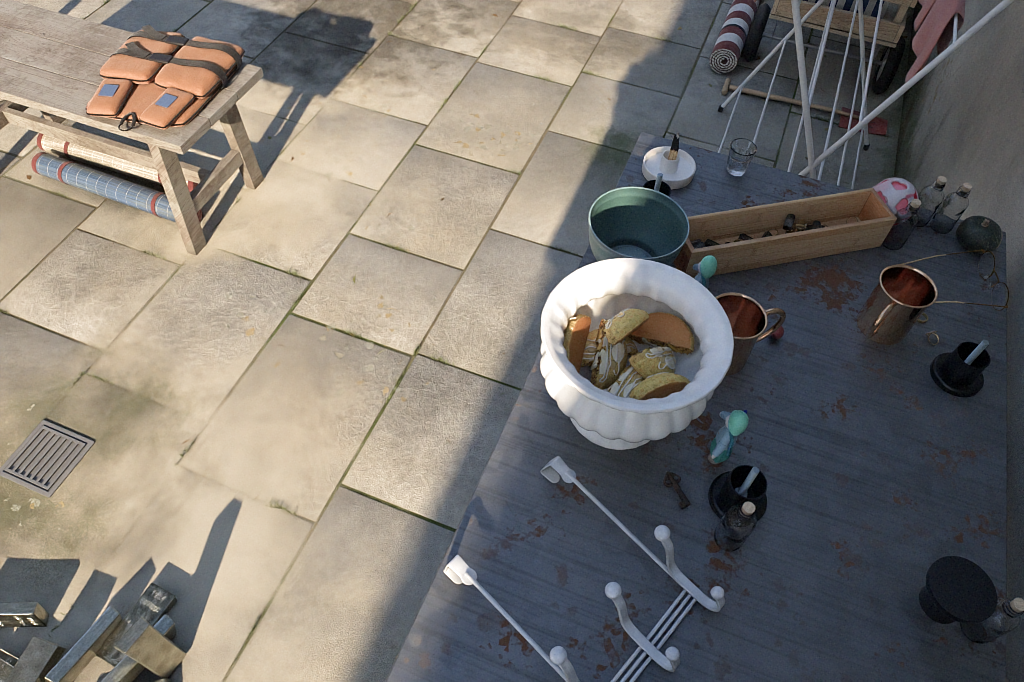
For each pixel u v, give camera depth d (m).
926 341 1.209
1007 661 0.985
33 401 1.992
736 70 2.984
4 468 1.869
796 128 2.775
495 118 2.757
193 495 1.847
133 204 2.377
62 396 2.006
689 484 1.047
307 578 1.734
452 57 2.980
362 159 2.603
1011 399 1.223
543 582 0.960
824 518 1.022
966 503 1.040
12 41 2.186
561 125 2.744
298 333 2.151
